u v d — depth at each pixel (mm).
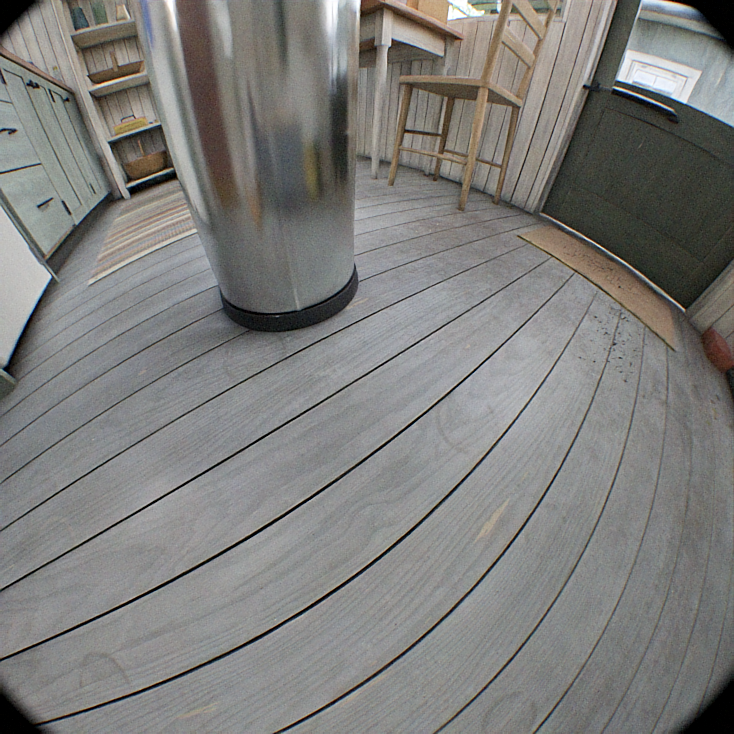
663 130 337
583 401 301
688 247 462
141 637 115
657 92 273
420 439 268
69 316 389
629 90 340
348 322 378
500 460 252
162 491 211
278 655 132
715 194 298
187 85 113
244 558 184
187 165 177
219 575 170
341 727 92
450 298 428
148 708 71
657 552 155
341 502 225
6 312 260
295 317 349
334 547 198
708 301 428
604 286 535
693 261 462
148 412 267
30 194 341
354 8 109
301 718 95
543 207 905
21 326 303
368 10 422
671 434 257
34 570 113
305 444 260
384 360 335
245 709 94
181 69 101
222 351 335
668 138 339
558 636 129
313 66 132
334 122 187
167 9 59
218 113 137
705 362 384
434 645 141
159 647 114
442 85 531
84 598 118
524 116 663
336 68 145
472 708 98
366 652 139
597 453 250
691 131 260
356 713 101
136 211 879
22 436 207
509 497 226
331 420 279
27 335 349
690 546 145
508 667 119
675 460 228
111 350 328
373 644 143
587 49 320
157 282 452
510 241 637
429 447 262
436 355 344
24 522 139
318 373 318
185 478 224
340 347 346
